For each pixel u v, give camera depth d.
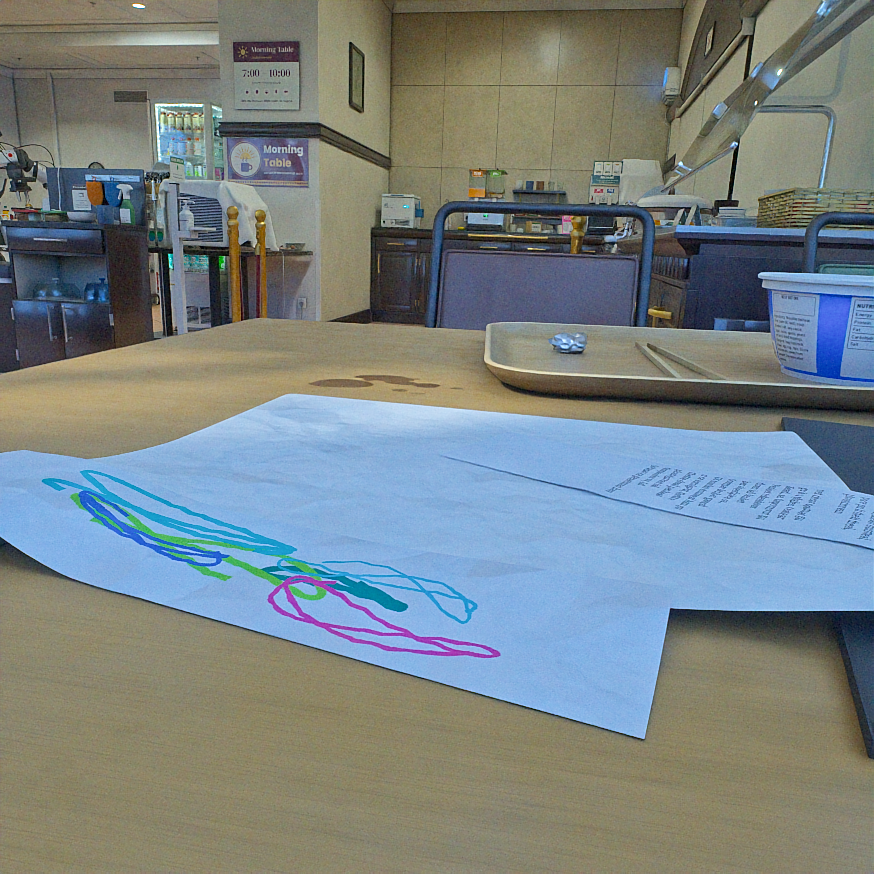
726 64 4.482
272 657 0.160
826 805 0.122
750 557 0.216
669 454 0.330
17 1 7.810
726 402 0.442
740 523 0.241
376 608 0.181
